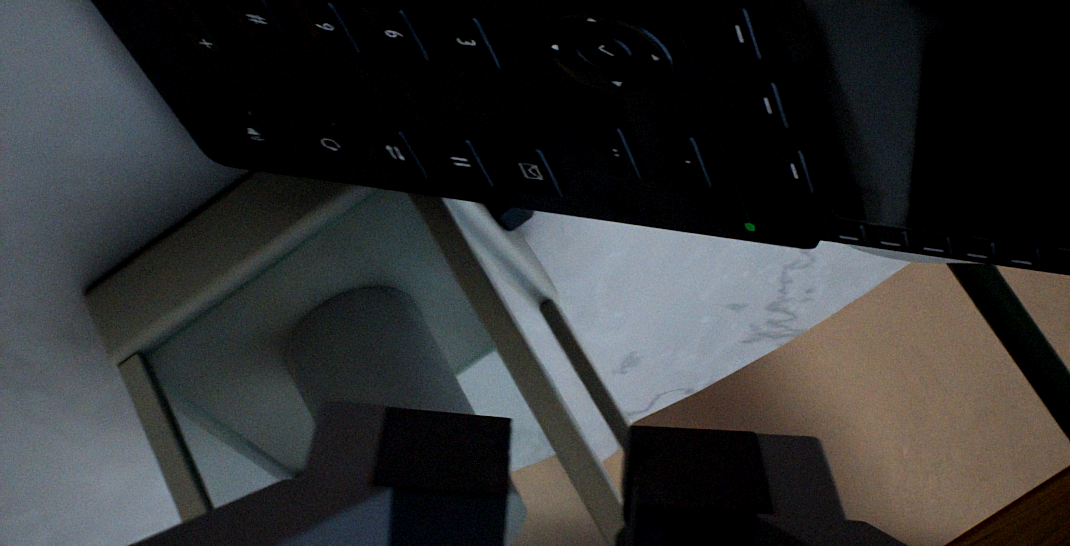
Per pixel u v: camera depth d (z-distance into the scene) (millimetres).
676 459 149
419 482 142
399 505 141
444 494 141
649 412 791
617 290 720
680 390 788
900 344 1823
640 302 732
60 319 606
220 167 588
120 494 682
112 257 596
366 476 142
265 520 132
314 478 141
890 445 1776
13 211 565
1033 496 1127
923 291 1843
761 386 1842
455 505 141
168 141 571
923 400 1789
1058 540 1122
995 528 1128
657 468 147
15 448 641
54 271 590
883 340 1830
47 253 583
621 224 692
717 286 746
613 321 733
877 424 1790
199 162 582
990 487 1730
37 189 563
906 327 1830
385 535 141
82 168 564
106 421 650
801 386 1830
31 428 637
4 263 578
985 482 1734
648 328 747
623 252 705
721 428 1832
